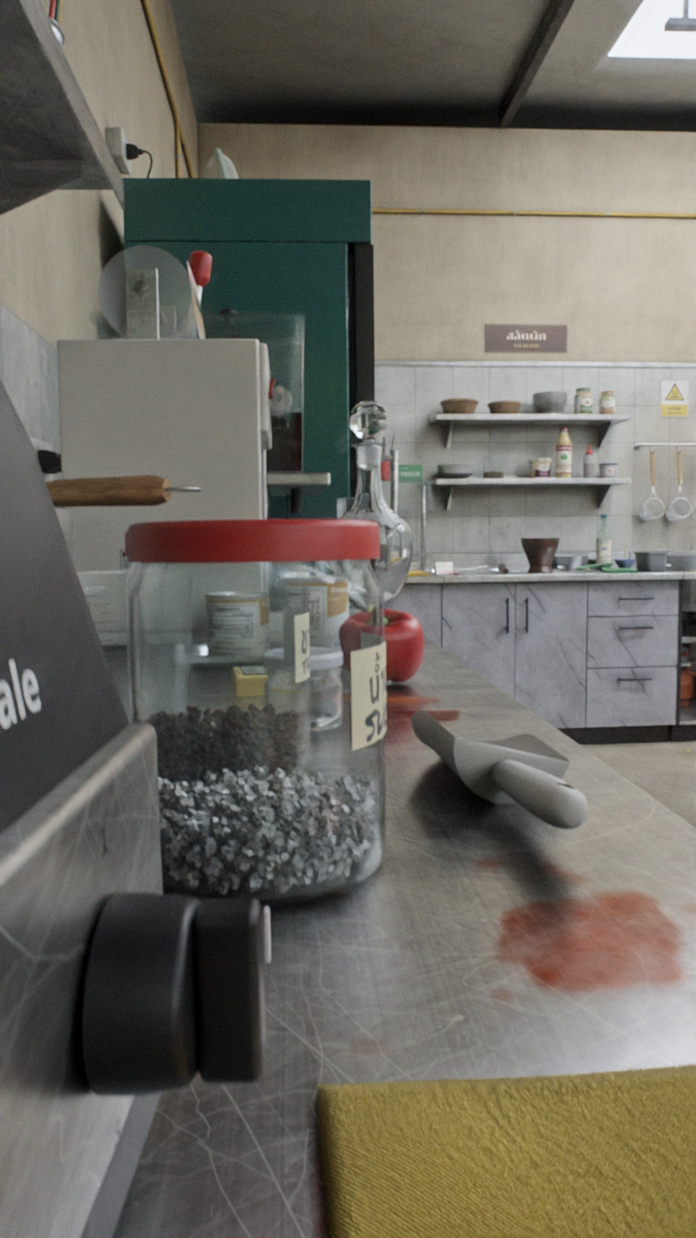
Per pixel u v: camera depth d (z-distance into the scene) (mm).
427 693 774
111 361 1029
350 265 2015
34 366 1443
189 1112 207
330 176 4305
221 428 1044
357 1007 254
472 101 4251
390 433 4429
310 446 2034
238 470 1050
